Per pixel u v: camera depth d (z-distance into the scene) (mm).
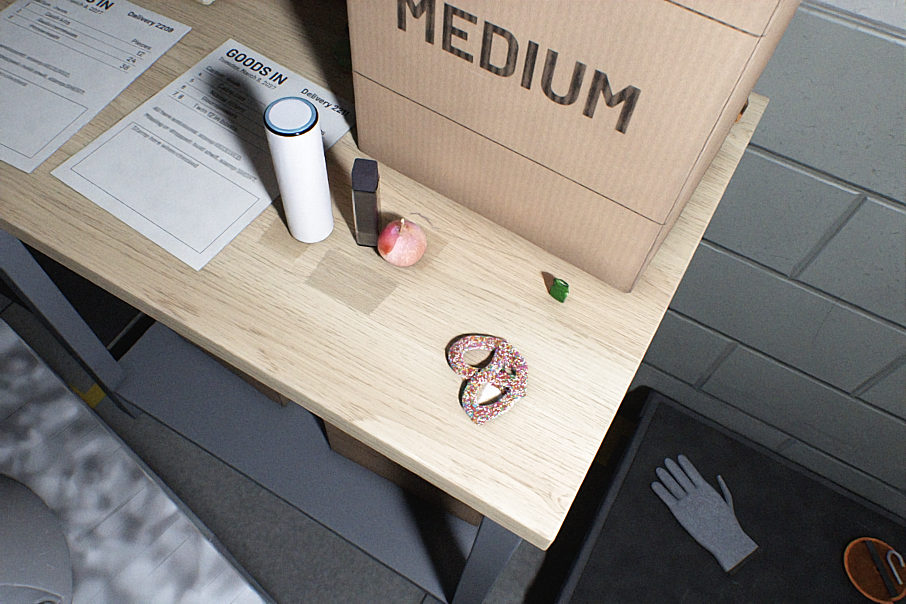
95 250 713
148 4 914
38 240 722
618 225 643
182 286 694
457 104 648
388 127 733
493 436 625
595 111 564
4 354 649
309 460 1365
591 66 535
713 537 1267
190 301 686
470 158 694
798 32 802
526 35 548
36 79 833
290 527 1453
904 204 892
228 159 780
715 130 518
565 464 614
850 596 1237
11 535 512
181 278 699
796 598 1231
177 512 580
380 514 1316
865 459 1314
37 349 1643
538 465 612
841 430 1287
